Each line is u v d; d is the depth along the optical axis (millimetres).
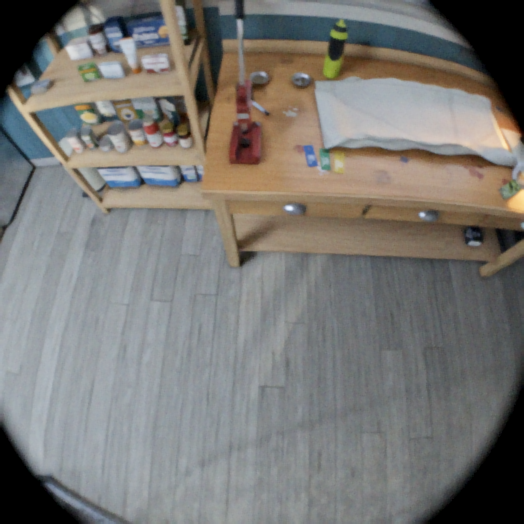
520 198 919
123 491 1249
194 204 1740
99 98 1034
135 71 1028
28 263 1751
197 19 1097
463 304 1568
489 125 1053
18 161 1869
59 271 1722
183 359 1503
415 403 1376
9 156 1766
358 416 1369
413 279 1640
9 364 1489
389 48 1178
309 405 1400
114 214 1874
